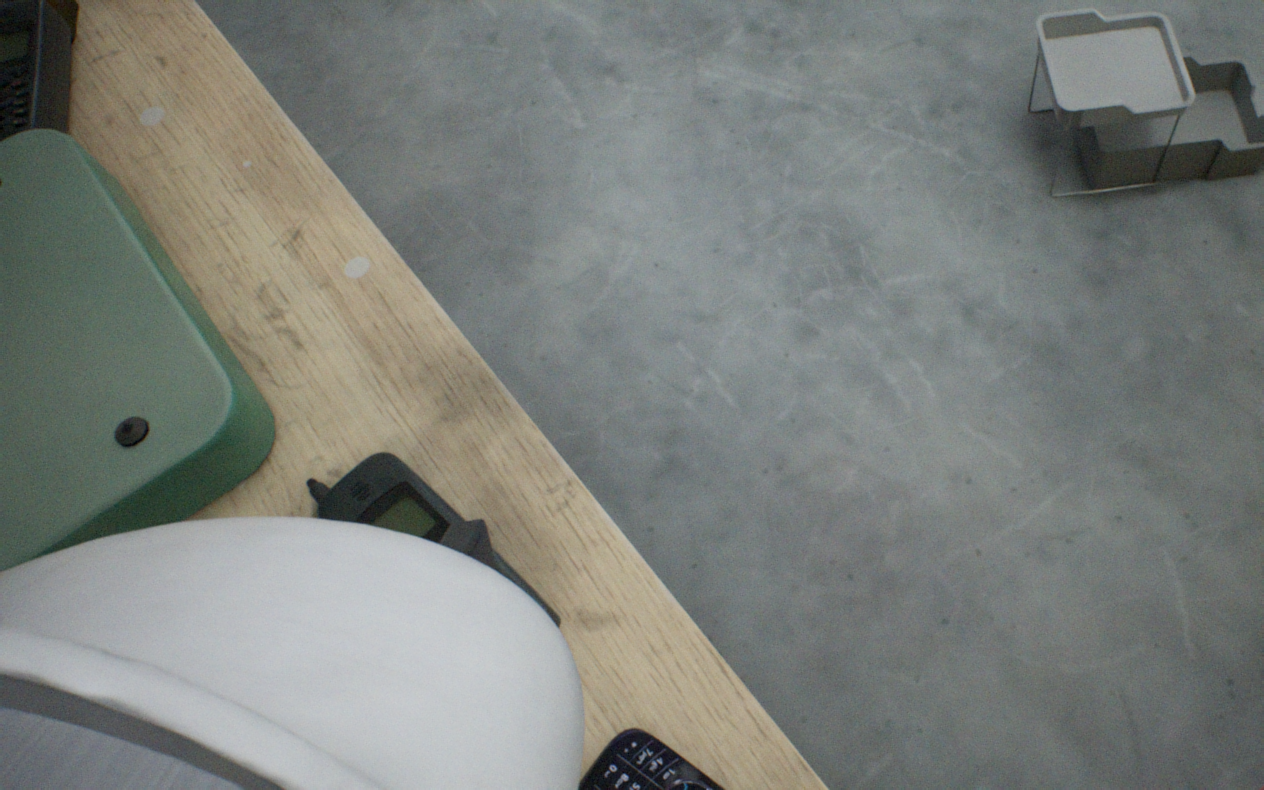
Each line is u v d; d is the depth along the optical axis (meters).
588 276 1.613
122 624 0.075
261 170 0.586
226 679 0.070
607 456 1.477
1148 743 1.271
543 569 0.474
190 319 0.497
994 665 1.321
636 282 1.604
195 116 0.606
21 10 0.610
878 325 1.548
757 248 1.620
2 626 0.053
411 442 0.506
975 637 1.338
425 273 1.632
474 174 1.713
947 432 1.466
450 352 0.527
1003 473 1.435
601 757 0.425
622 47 1.820
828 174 1.675
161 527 0.097
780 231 1.631
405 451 0.504
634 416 1.503
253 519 0.099
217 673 0.071
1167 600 1.346
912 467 1.446
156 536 0.093
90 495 0.457
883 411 1.485
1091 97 1.504
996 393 1.489
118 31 0.640
